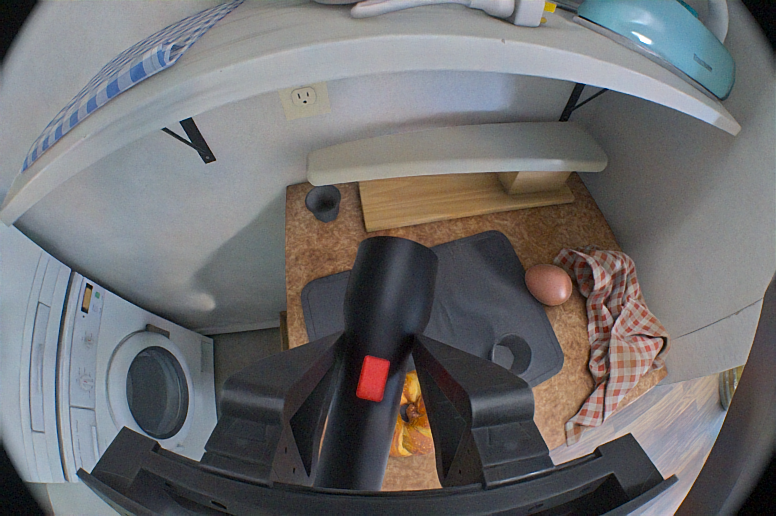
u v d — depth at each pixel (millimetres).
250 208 528
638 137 347
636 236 404
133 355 598
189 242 570
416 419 290
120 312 618
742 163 153
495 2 101
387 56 99
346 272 408
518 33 103
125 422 465
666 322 338
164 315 938
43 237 346
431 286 142
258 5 151
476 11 121
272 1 153
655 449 840
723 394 836
